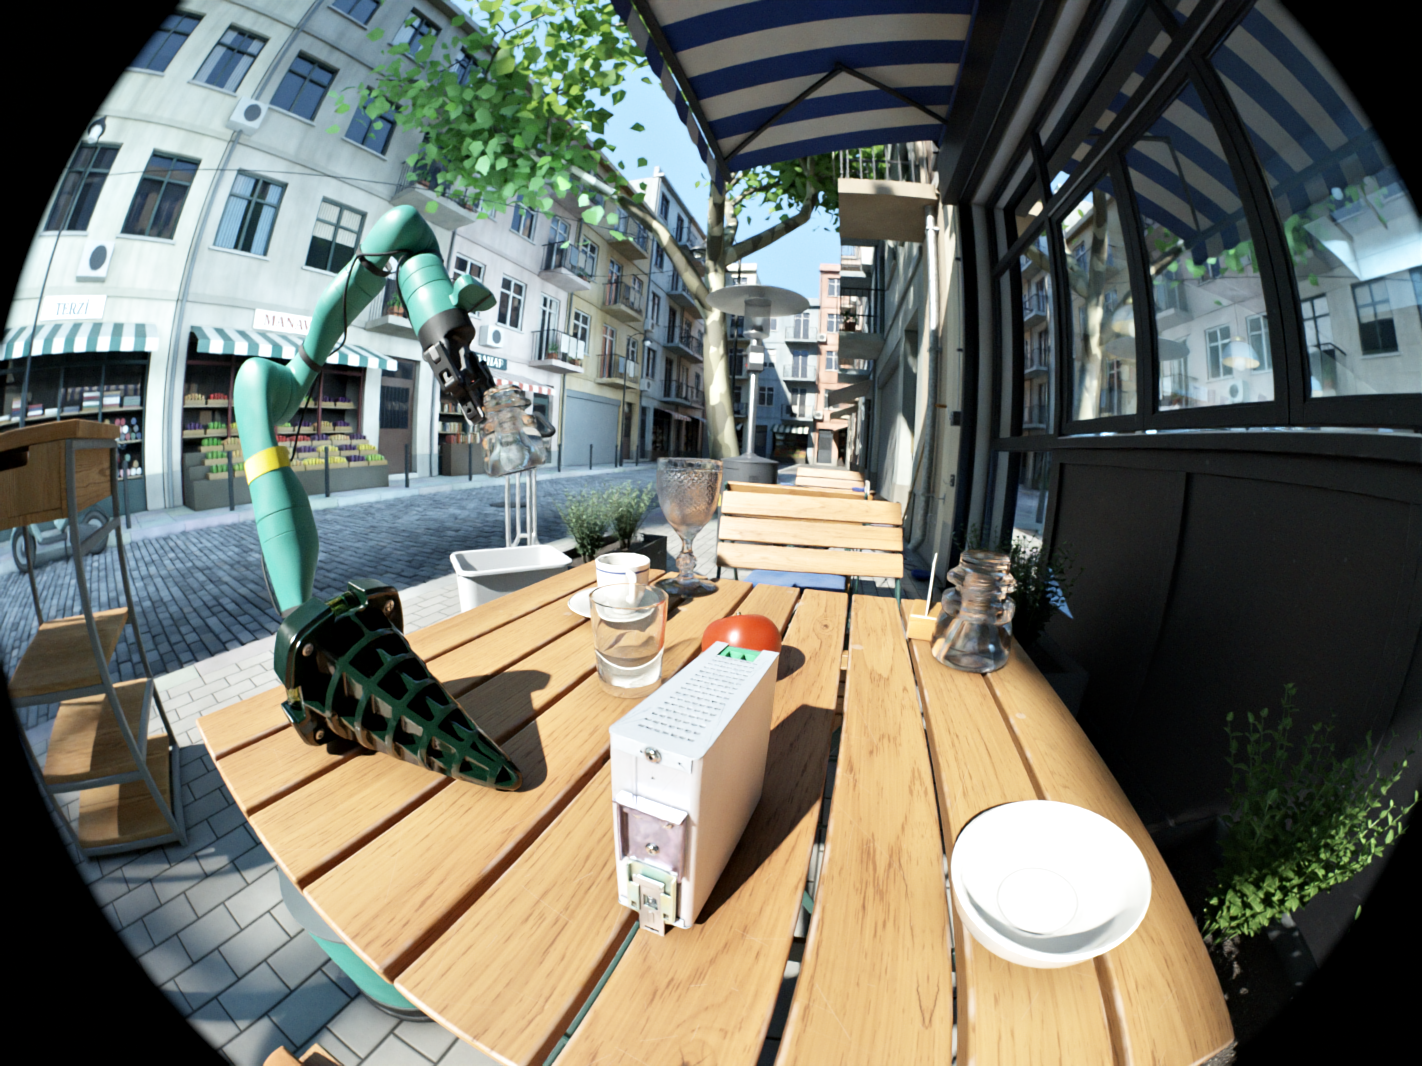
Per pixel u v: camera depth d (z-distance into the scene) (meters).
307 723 0.166
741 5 1.211
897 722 0.296
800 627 0.480
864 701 0.327
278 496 0.403
